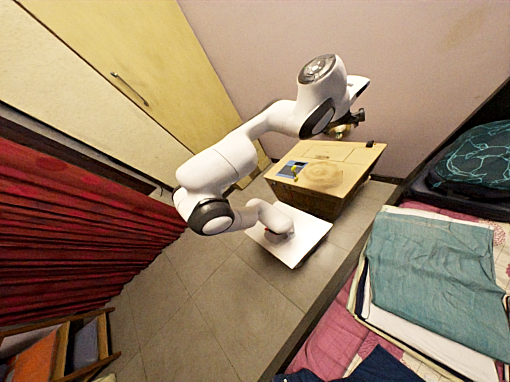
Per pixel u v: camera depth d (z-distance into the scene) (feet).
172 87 3.018
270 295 3.225
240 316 3.196
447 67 1.674
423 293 1.287
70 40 2.022
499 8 1.257
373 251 1.623
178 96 3.163
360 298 1.508
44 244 3.092
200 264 4.415
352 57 2.009
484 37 1.405
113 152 2.921
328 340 1.515
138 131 3.014
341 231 3.479
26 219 2.690
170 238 5.160
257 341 2.834
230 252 4.276
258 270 3.655
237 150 0.862
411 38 1.624
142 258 4.856
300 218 2.835
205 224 0.869
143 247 4.732
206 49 3.047
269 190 5.232
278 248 2.636
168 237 5.085
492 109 1.619
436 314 1.147
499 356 0.956
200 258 4.551
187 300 3.876
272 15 2.046
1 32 1.714
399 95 2.113
